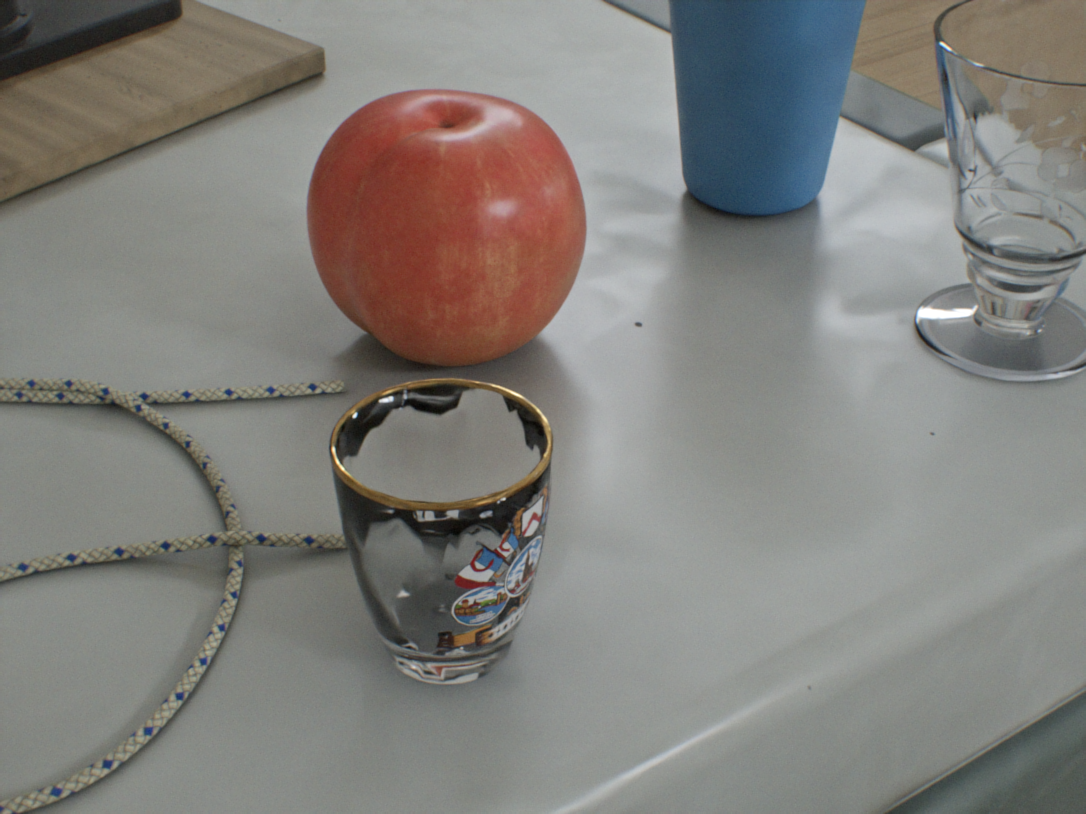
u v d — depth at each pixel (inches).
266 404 19.63
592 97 26.87
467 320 18.99
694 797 15.63
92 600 16.75
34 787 14.70
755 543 17.53
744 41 21.69
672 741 15.33
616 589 16.92
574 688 15.74
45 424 19.28
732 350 20.64
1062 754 20.08
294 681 15.81
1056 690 19.12
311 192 19.52
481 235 18.50
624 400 19.72
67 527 17.71
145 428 19.22
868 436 19.14
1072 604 18.36
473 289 18.75
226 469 18.57
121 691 15.69
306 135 25.66
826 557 17.35
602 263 22.42
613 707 15.54
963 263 22.45
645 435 19.14
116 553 17.17
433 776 14.82
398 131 19.08
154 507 18.00
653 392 19.87
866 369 20.29
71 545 17.46
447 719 15.40
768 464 18.68
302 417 19.41
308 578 17.04
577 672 15.92
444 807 14.52
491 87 27.18
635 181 24.42
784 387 19.96
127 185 24.26
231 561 17.04
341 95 26.90
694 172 23.45
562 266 19.30
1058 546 17.80
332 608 16.66
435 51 28.41
